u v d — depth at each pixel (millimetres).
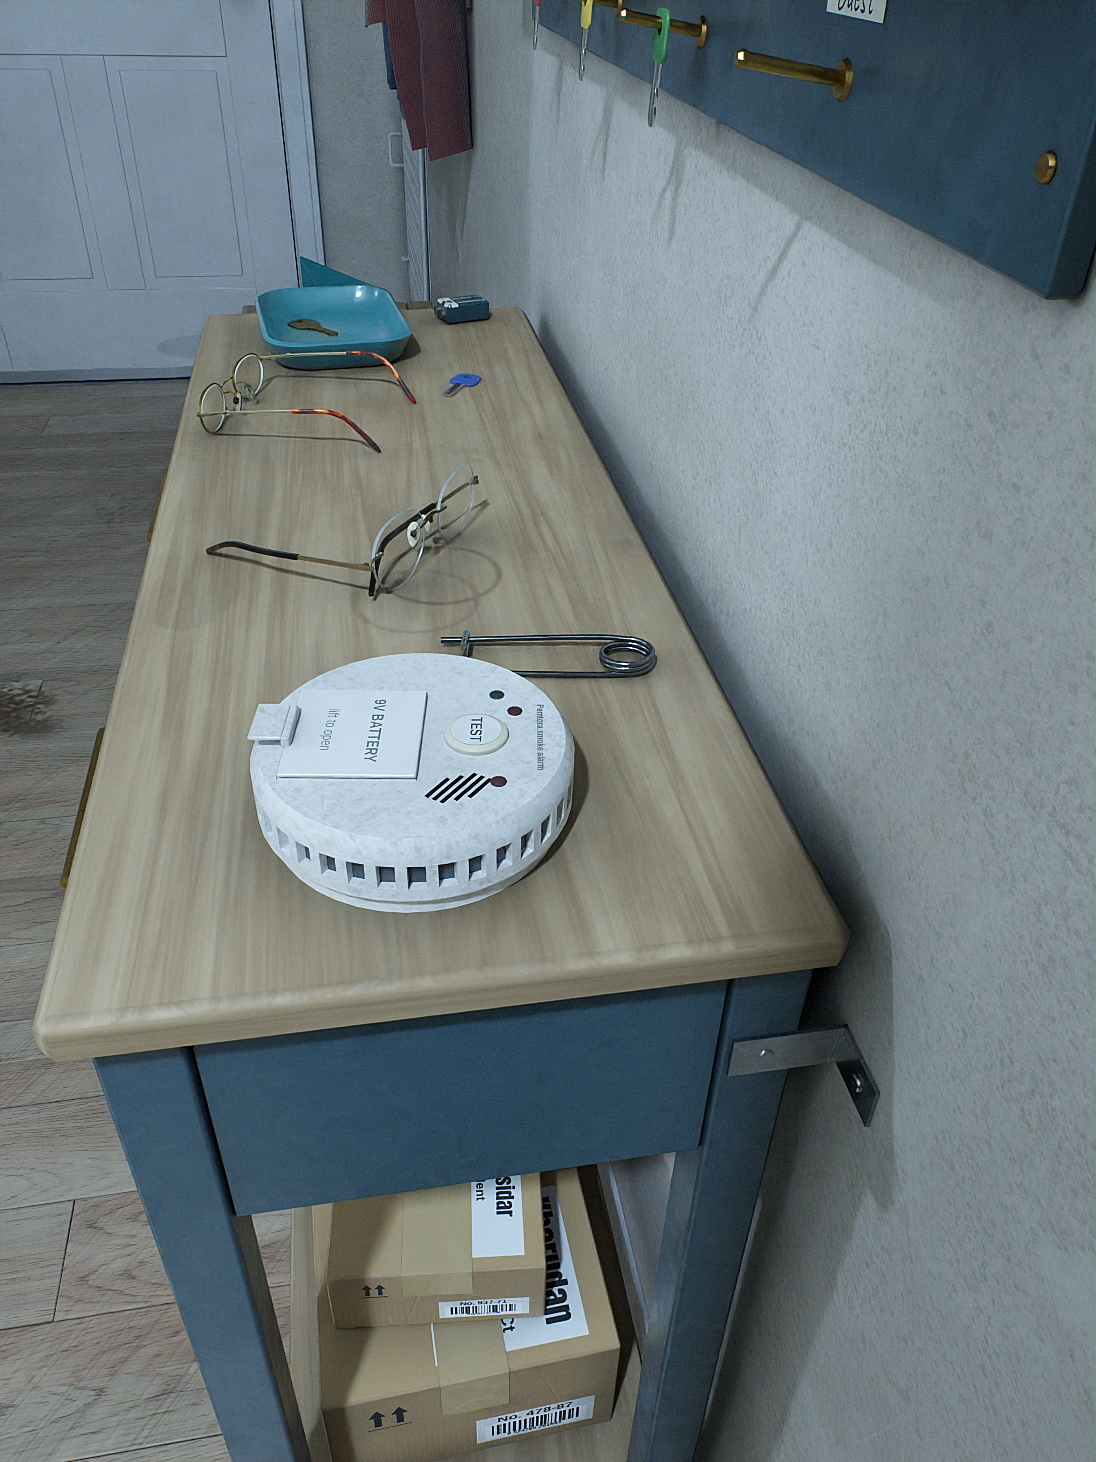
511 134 1194
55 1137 1238
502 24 1193
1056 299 297
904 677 414
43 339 3054
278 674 569
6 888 1545
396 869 417
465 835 418
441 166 1970
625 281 770
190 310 3077
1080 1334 337
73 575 2255
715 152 569
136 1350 1060
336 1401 750
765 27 462
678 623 620
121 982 406
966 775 376
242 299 3084
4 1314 1083
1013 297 327
